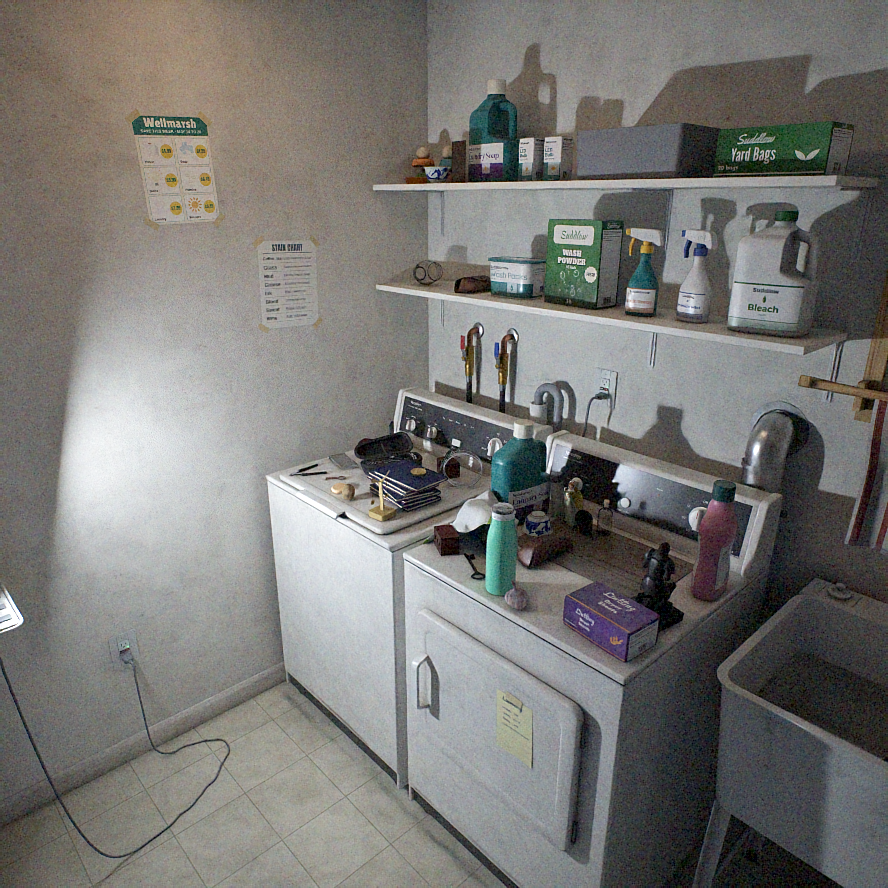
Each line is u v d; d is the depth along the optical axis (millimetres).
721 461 1923
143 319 1953
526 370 2384
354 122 2255
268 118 2053
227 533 2324
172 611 2256
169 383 2053
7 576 1880
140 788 2172
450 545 1771
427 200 2547
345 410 2535
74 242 1783
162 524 2153
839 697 1669
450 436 2411
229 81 1948
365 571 1958
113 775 2220
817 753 1272
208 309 2077
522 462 1875
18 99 1625
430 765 1942
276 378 2300
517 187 1894
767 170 1477
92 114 1737
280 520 2295
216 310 2095
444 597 1702
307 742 2358
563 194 2104
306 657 2397
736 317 1585
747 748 1387
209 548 2291
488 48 2184
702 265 1672
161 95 1836
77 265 1802
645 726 1453
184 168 1923
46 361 1810
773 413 1753
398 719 2032
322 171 2220
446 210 2490
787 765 1329
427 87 2417
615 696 1352
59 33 1647
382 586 1908
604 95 1927
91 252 1817
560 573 1694
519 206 2240
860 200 1530
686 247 1698
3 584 1878
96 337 1879
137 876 1890
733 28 1640
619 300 2045
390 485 2013
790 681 1727
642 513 1876
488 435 2282
